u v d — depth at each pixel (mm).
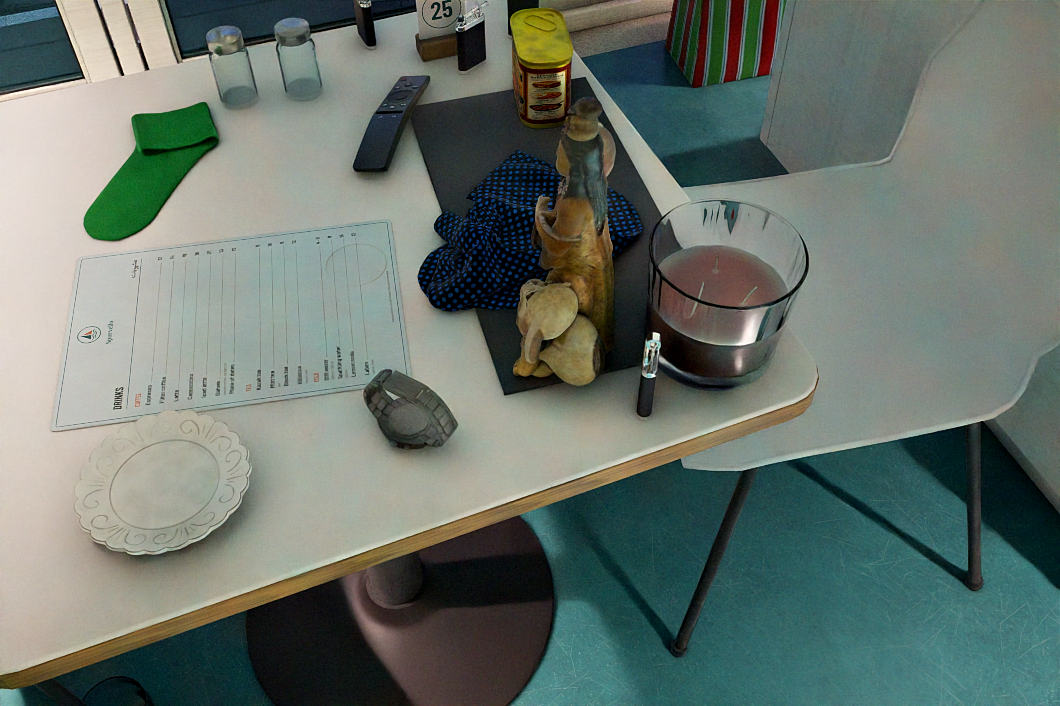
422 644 1488
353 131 1113
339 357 900
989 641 1510
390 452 834
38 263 983
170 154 1086
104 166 1078
